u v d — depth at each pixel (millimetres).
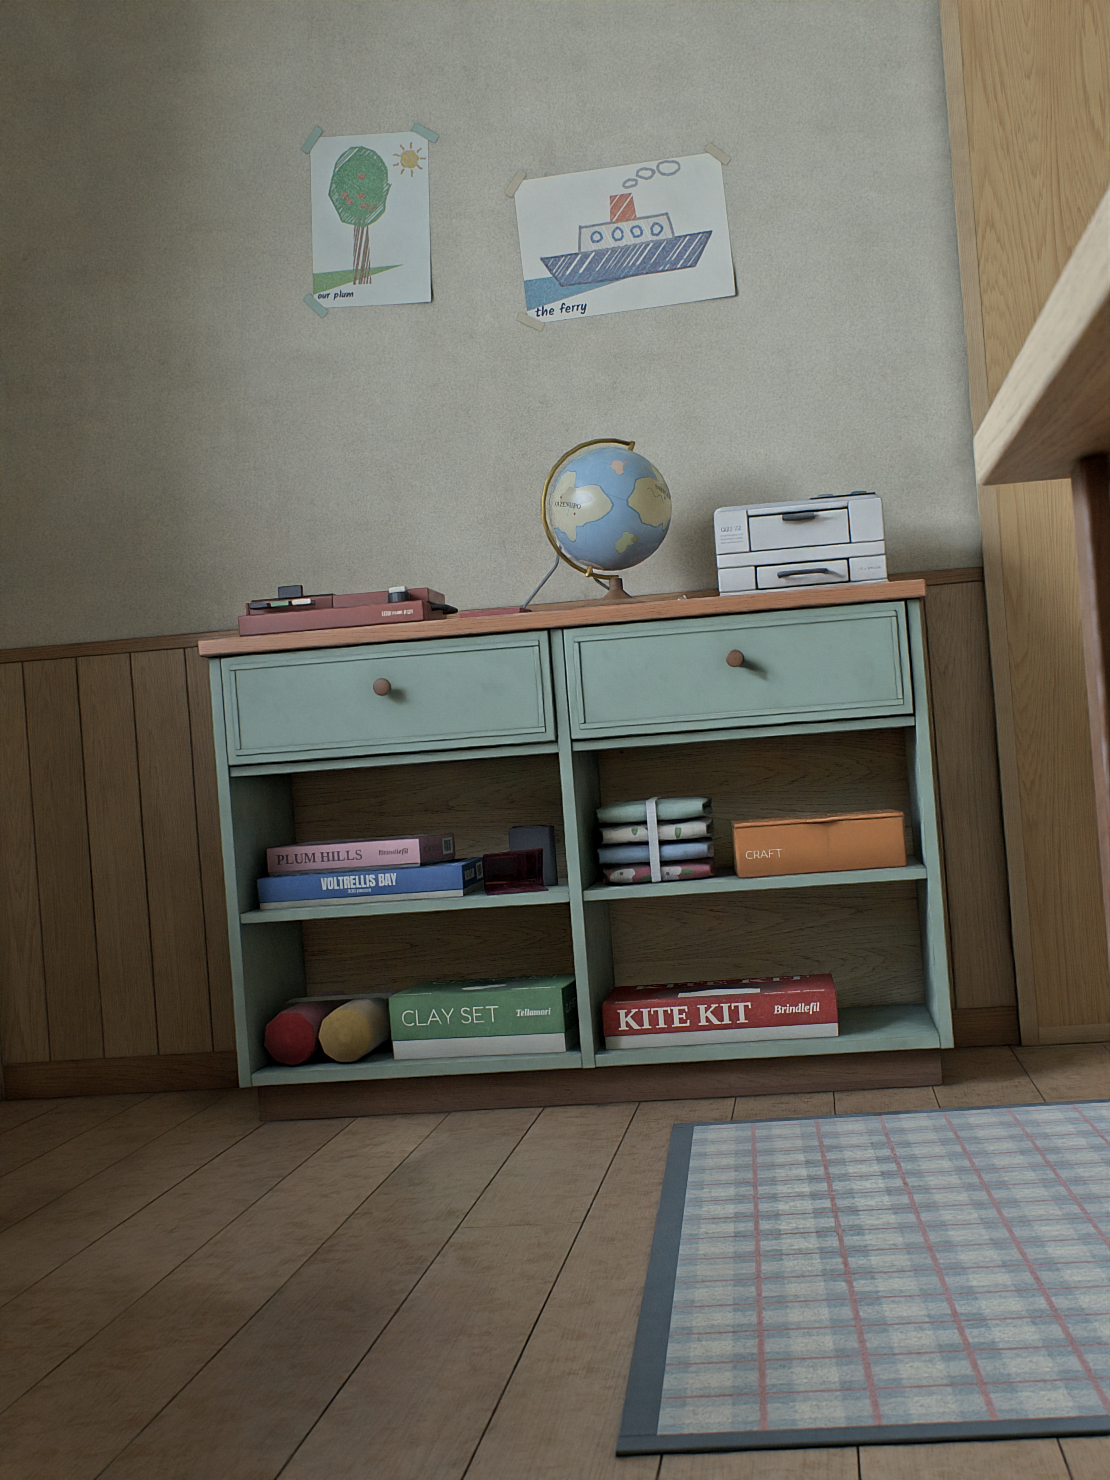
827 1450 1555
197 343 3666
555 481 3352
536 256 3587
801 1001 3161
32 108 3709
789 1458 1544
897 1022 3265
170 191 3674
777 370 3533
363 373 3627
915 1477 1485
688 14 3557
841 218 3521
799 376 3529
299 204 3644
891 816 3168
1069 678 3430
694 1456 1564
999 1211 2260
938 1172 2484
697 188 3552
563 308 3581
